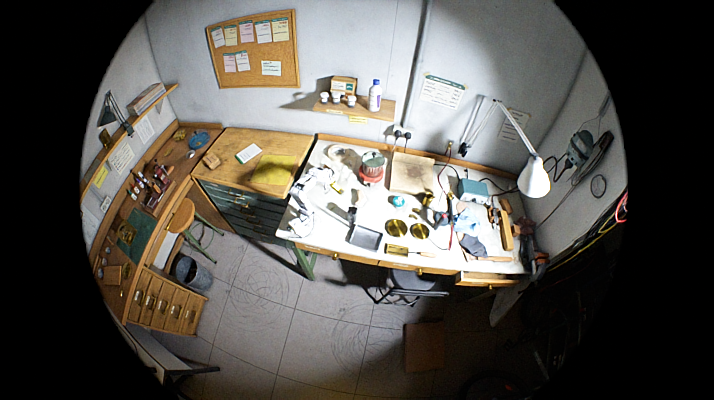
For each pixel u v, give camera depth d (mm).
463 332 1360
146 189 954
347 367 1212
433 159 1158
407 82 945
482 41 673
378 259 894
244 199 1202
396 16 698
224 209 1416
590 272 1004
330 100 1004
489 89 843
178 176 1094
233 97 1178
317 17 752
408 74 910
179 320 1004
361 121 1183
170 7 598
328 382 1122
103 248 668
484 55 721
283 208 1178
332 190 1087
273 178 1090
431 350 1247
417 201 1069
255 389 997
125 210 883
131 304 592
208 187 1212
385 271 1719
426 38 748
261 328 1345
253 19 754
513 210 1055
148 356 488
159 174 917
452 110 1000
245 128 1358
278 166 1143
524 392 540
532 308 1397
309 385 1092
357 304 1538
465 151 1119
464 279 879
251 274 1618
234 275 1590
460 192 1072
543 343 1118
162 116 1219
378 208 1034
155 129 1178
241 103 1211
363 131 1240
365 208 1030
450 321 1433
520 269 826
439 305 1527
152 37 745
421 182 1108
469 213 1021
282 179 1088
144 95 845
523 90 771
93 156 589
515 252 888
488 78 801
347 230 955
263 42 859
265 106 1209
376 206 1040
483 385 1005
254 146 1230
